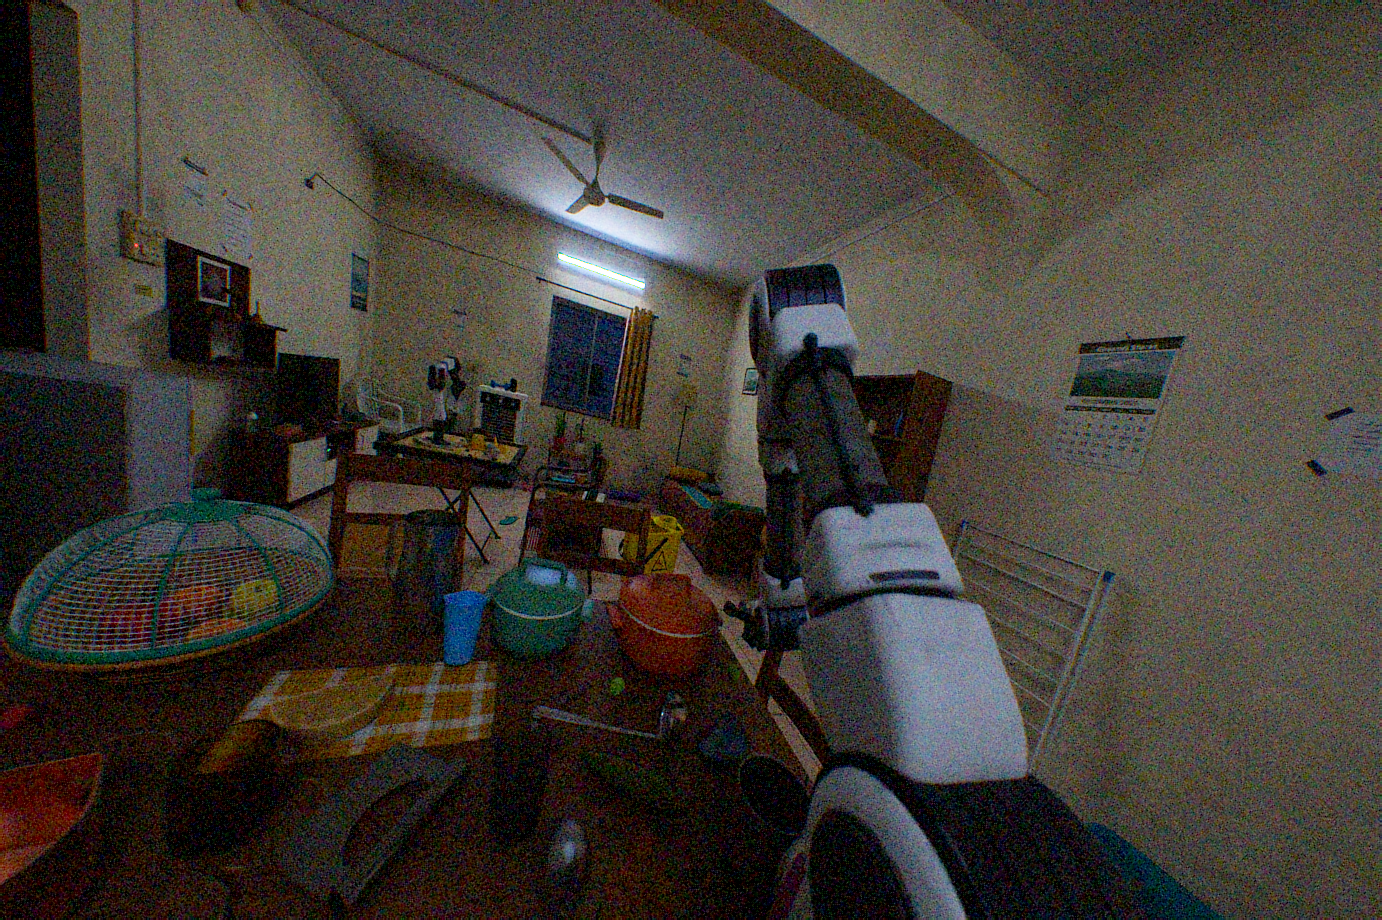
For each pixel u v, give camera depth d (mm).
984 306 2107
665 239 4325
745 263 4429
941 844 158
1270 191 1263
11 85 2244
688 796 551
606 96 2444
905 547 228
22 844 347
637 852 467
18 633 446
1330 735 1062
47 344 1736
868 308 2945
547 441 4995
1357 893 1003
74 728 450
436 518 788
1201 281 1381
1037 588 1730
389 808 449
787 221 3348
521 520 3662
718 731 628
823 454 302
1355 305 1102
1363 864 1001
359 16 2304
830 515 255
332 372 3283
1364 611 1038
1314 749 1081
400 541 1197
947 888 150
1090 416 1624
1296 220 1210
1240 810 1180
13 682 482
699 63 2052
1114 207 1634
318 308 3312
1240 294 1296
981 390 2068
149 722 475
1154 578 1402
